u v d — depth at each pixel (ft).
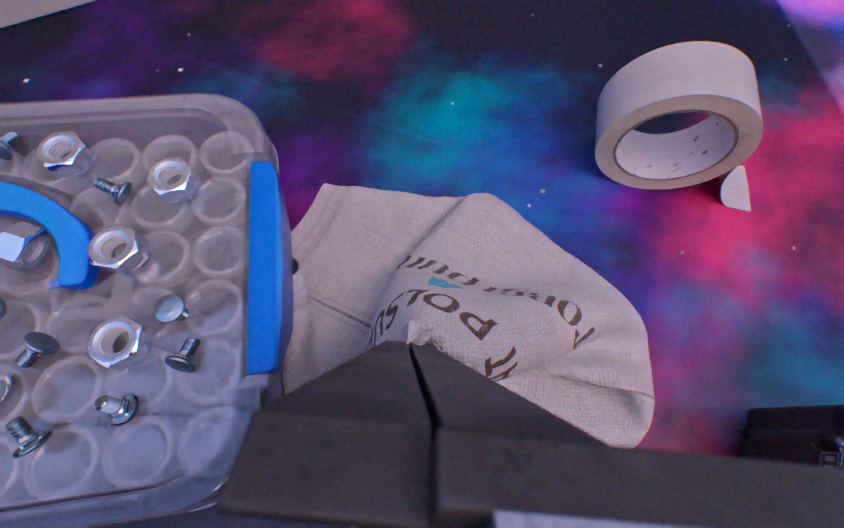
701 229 0.989
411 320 0.469
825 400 0.856
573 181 1.015
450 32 1.175
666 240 0.971
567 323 0.646
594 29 1.220
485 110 1.079
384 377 0.228
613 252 0.950
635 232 0.974
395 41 1.148
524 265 0.826
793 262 0.972
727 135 0.868
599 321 0.697
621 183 1.015
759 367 0.872
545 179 1.012
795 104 1.163
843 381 0.873
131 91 1.025
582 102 1.112
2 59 1.034
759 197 1.035
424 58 1.132
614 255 0.947
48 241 0.623
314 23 1.152
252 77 1.067
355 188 0.924
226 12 1.145
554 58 1.165
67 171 0.640
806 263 0.974
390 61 1.119
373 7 1.192
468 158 1.019
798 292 0.944
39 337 0.537
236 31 1.122
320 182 0.966
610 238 0.963
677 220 0.994
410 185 0.979
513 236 0.853
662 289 0.924
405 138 1.029
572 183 1.013
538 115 1.085
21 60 1.037
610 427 0.759
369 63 1.112
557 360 0.776
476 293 0.641
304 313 0.733
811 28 1.288
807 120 1.143
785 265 0.968
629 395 0.751
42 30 1.077
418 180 0.986
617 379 0.737
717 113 0.775
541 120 1.079
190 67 1.065
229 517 0.710
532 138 1.056
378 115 1.049
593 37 1.207
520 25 1.205
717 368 0.865
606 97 0.903
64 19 1.096
